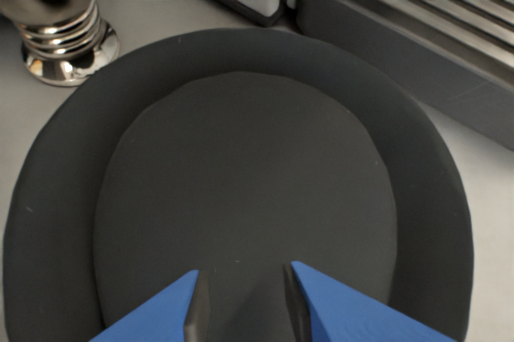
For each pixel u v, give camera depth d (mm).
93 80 170
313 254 135
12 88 231
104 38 236
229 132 150
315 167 147
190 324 80
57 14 195
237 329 127
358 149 160
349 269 137
